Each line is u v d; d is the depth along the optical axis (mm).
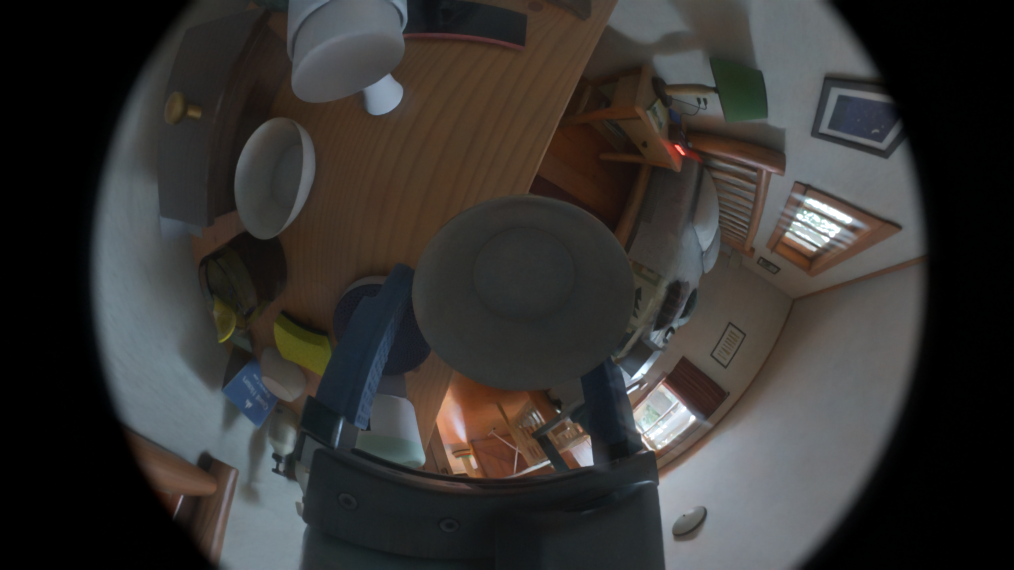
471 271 123
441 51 96
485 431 2304
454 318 114
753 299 1226
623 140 997
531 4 74
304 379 153
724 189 835
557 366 108
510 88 142
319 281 143
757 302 1144
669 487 667
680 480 633
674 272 929
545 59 132
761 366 763
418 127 133
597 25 104
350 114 96
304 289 135
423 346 185
